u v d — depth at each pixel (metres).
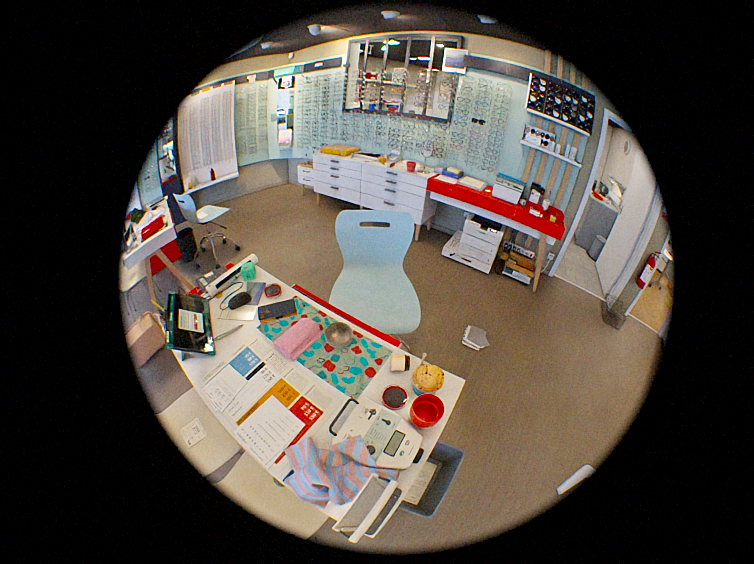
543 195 2.147
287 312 0.860
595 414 1.240
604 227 2.960
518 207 2.013
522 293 2.286
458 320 1.947
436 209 2.950
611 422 1.142
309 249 2.498
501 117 1.939
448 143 2.381
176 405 0.689
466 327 1.887
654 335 1.868
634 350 1.709
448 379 0.742
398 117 2.414
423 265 2.469
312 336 0.801
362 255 1.430
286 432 0.544
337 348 0.792
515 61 1.508
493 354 1.707
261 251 2.399
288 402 0.619
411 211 2.604
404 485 0.474
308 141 3.278
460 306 2.072
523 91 1.656
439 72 4.282
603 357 1.672
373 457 0.489
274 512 0.487
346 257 1.405
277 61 2.448
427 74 1.987
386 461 0.484
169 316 0.616
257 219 2.937
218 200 3.292
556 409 1.329
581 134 1.571
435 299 2.111
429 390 0.634
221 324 0.785
